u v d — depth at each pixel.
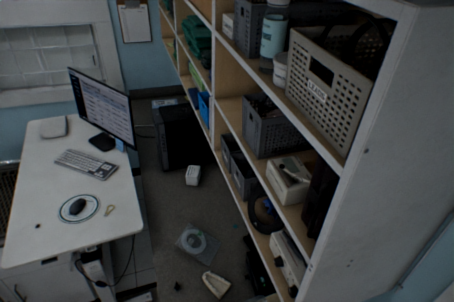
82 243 1.382
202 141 1.925
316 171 0.583
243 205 1.041
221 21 0.958
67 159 1.804
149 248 2.557
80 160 1.804
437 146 0.462
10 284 1.736
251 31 0.737
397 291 0.826
